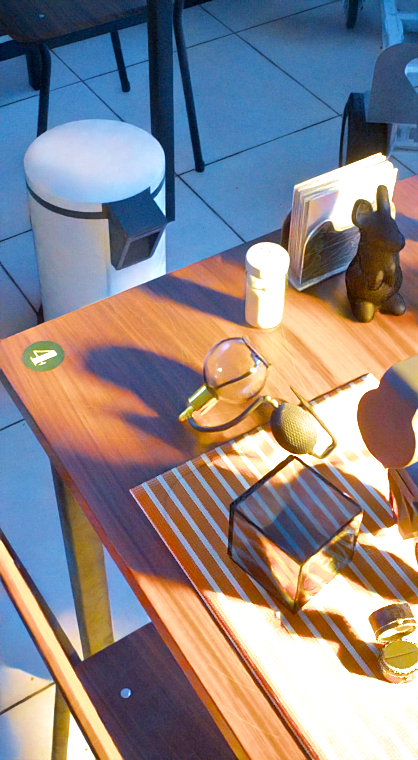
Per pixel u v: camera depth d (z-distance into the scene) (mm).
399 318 1055
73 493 919
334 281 1094
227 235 2317
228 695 766
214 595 823
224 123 2635
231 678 776
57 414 957
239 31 2970
